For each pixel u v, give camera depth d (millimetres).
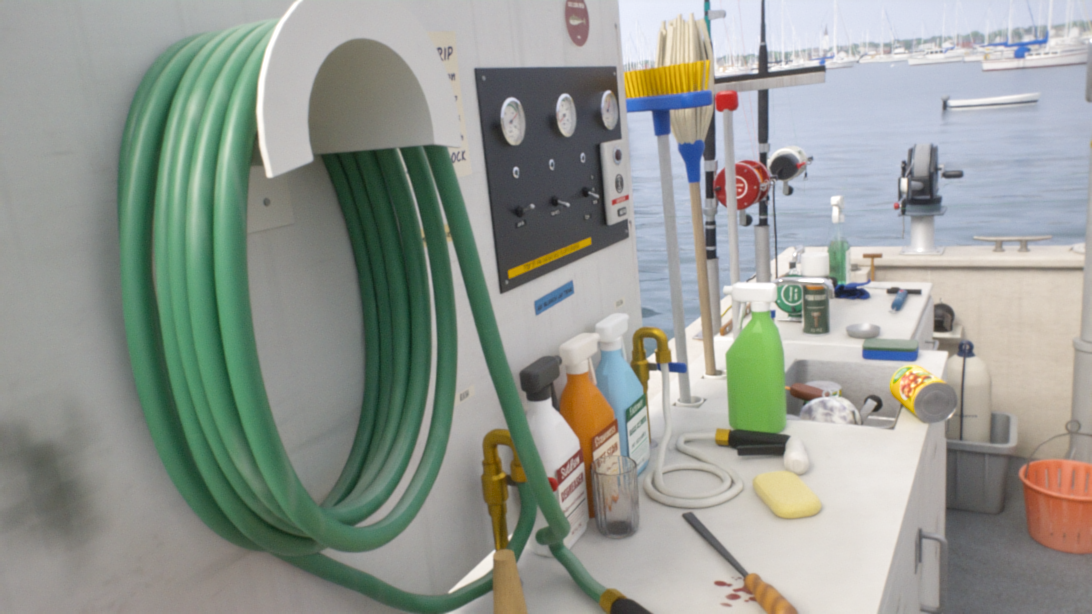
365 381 860
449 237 993
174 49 642
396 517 723
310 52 566
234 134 544
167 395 607
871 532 1113
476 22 1028
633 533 1173
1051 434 3062
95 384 617
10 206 562
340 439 844
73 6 594
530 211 1148
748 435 1393
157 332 601
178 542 683
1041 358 3015
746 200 2171
